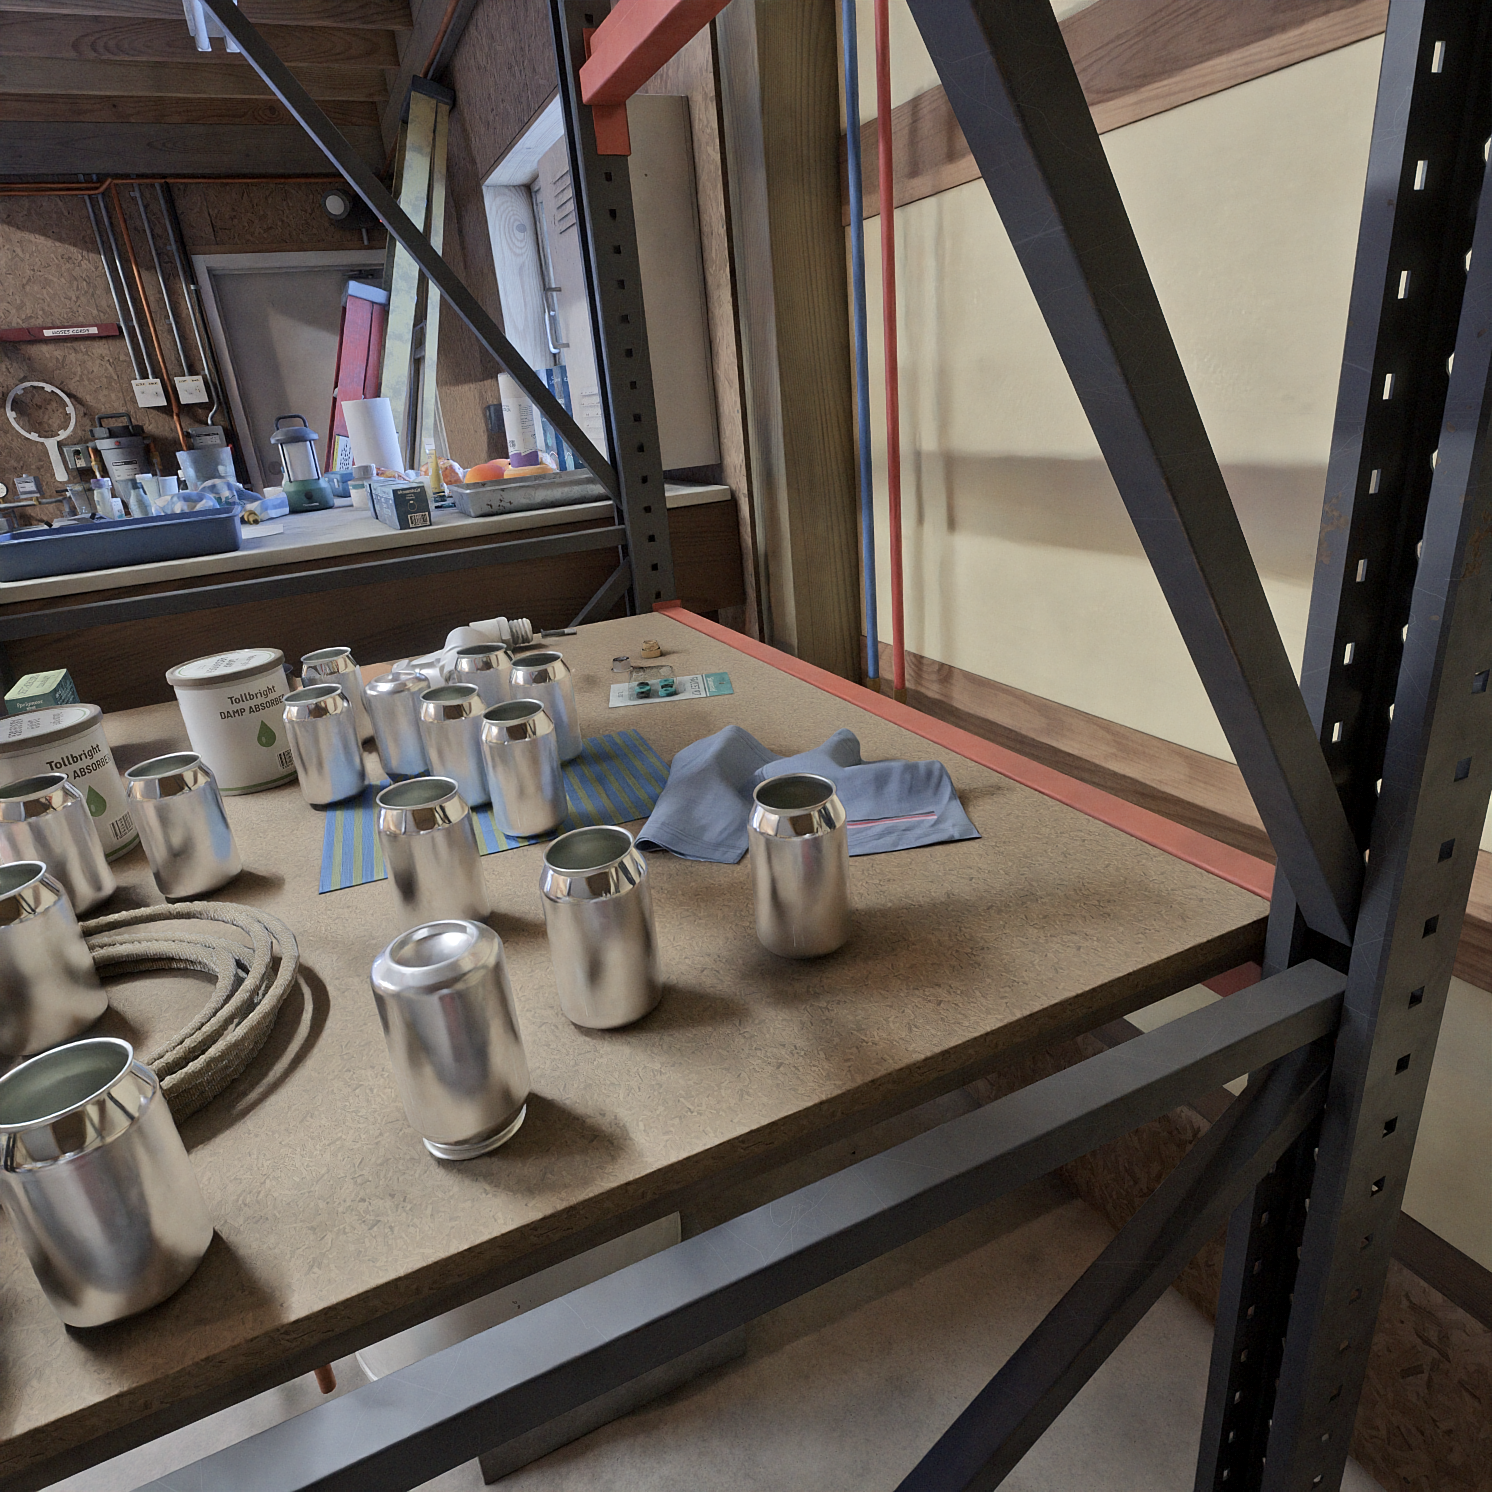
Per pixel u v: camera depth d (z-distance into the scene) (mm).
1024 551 1355
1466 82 479
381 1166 492
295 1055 586
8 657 1380
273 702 1017
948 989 589
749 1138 494
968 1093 1840
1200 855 712
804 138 1501
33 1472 386
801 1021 573
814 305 1588
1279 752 488
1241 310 978
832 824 598
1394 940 548
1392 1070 594
